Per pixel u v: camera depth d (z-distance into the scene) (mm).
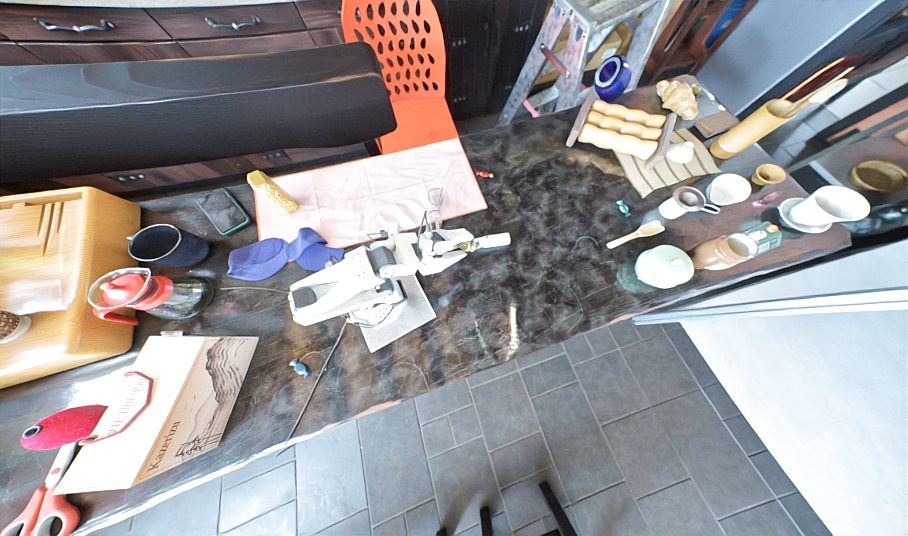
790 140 1641
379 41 1044
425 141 1063
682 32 1335
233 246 550
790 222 585
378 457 1040
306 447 1049
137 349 479
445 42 1238
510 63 1438
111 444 348
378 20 914
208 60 489
